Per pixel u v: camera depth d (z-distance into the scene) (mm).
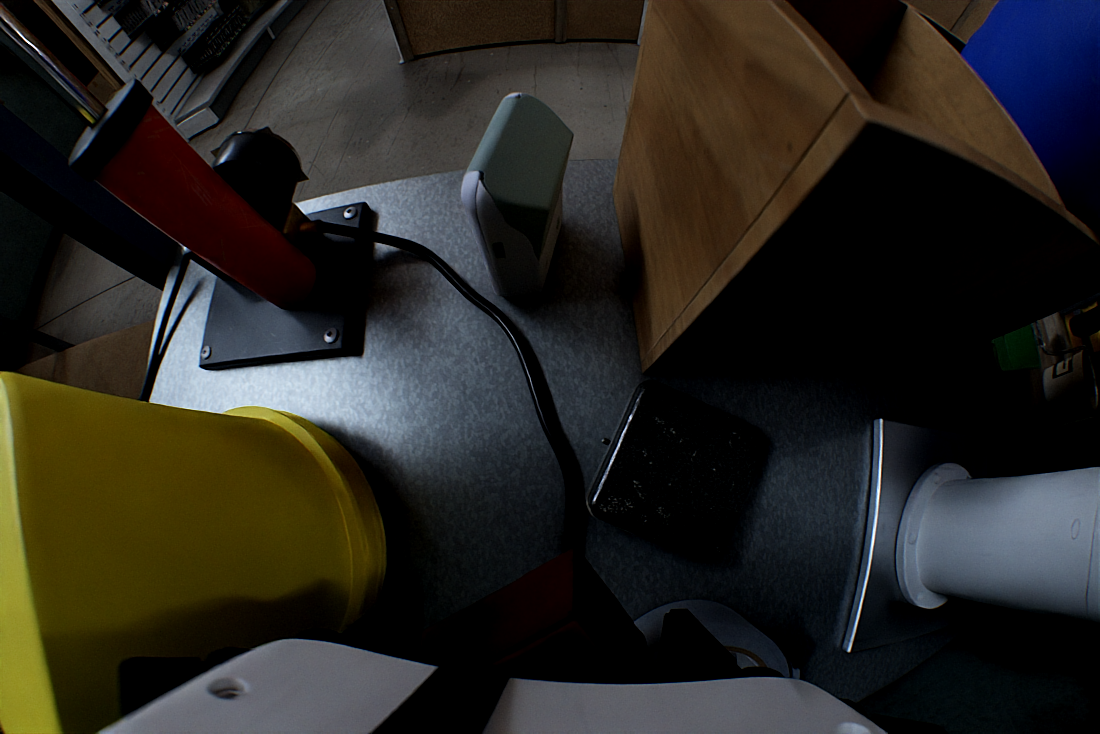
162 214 111
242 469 124
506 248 180
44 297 900
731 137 92
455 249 260
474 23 1003
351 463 218
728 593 201
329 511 166
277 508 131
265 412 189
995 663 113
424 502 216
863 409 231
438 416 229
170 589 63
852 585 198
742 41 72
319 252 248
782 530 211
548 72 1071
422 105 1030
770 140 74
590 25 1052
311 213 258
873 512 205
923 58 92
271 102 1095
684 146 126
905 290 118
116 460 64
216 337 230
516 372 237
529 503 217
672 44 114
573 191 274
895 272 102
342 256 246
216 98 1018
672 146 138
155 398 228
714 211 112
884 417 229
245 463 128
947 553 153
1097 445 303
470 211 151
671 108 131
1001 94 63
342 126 1017
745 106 81
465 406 231
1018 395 631
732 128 90
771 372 238
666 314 177
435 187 276
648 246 195
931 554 168
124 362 573
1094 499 54
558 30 1063
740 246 99
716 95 94
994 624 157
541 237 177
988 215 60
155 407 104
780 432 228
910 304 135
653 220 180
